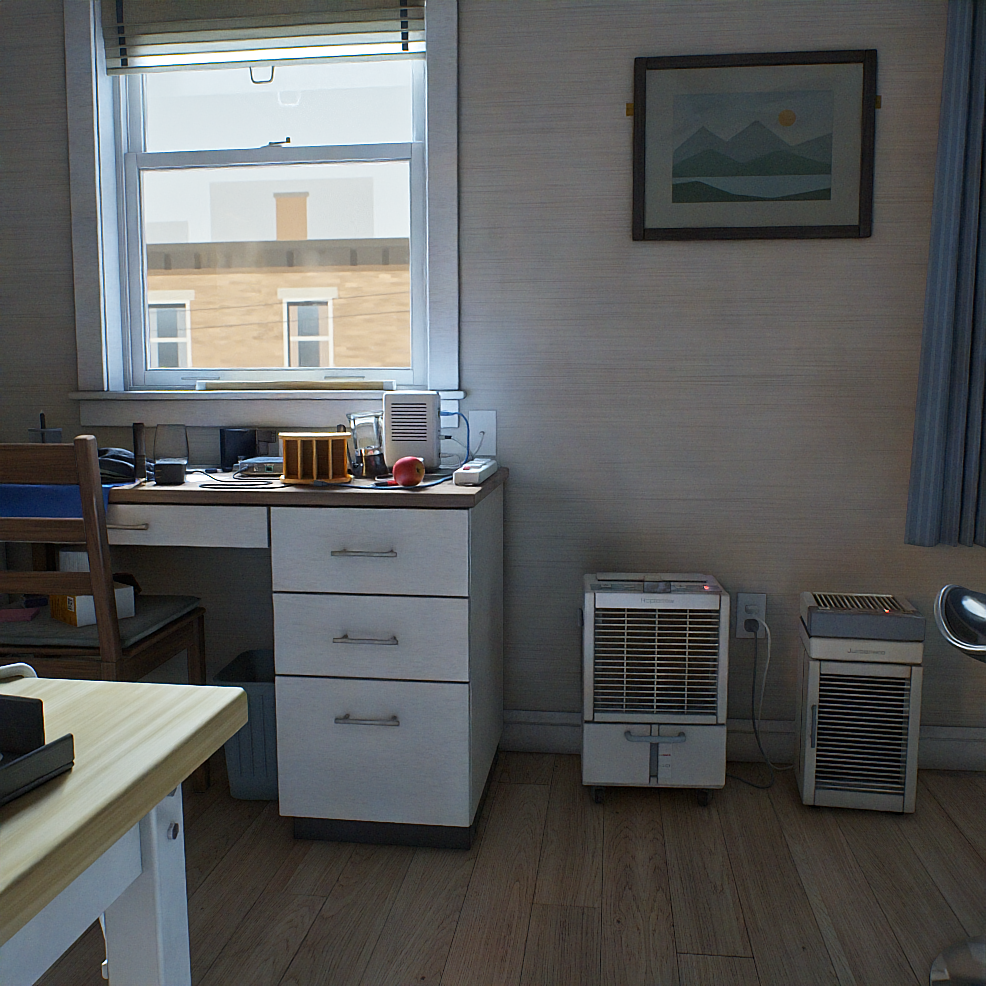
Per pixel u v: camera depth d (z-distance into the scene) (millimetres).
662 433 2328
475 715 1910
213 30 2378
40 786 491
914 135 2180
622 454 2346
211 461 2483
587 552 2385
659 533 2357
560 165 2288
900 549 2287
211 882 1798
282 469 2122
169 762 540
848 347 2251
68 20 2383
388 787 1871
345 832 1958
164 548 2527
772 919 1670
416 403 2192
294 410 2424
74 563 2022
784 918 1673
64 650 1827
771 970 1521
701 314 2285
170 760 541
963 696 2307
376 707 1856
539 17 2256
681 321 2293
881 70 2173
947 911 1688
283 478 1946
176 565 2528
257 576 2502
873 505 2284
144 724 583
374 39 2338
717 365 2294
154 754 535
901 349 2236
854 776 2072
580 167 2283
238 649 2532
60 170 2447
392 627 1833
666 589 2068
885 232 2211
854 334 2246
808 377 2270
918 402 2160
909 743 2036
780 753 2365
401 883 1799
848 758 2154
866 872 1831
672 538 2354
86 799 476
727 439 2310
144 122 2535
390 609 1830
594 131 2269
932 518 2160
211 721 599
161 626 1982
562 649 2420
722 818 2069
